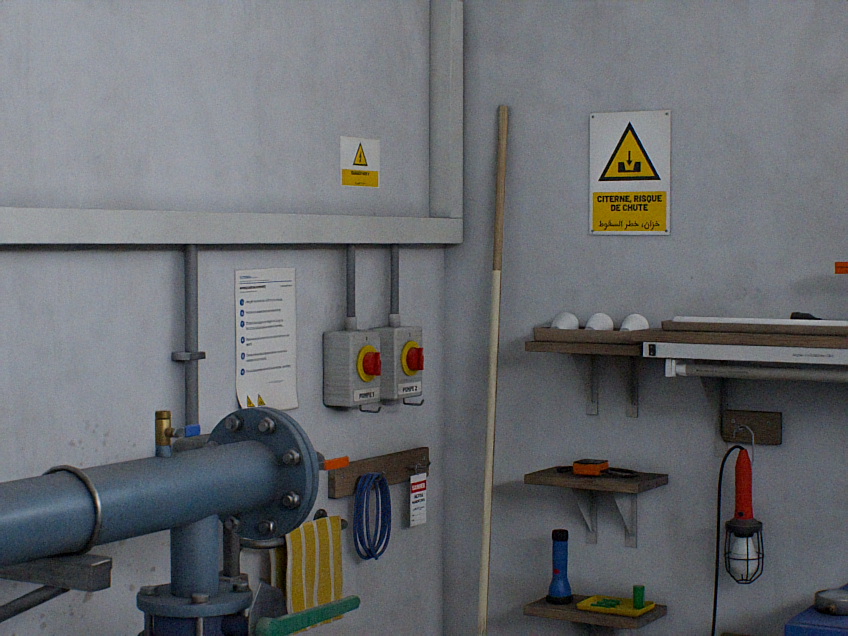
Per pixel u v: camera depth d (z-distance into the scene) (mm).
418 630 3896
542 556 3847
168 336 3078
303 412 3465
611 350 3549
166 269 3069
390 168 3738
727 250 3582
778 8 3500
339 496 3554
